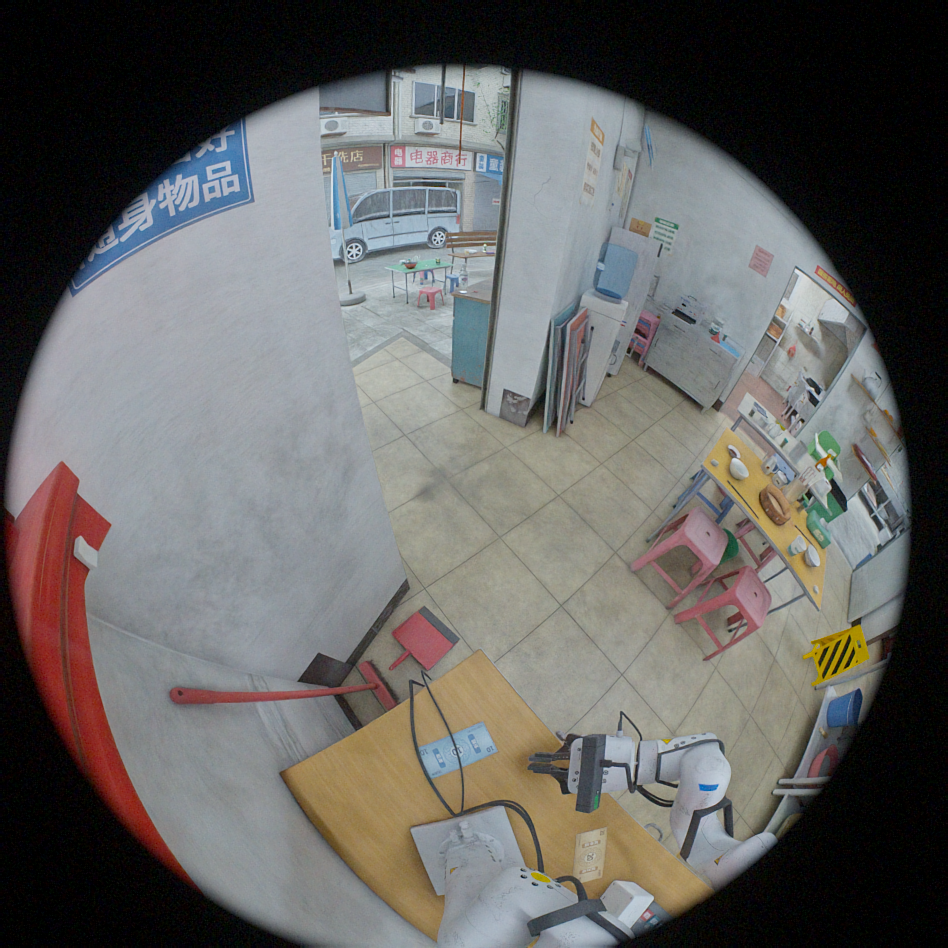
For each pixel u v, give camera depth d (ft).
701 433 7.888
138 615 0.959
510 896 0.479
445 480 6.281
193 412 0.958
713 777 0.651
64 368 0.332
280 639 2.286
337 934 0.429
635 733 3.734
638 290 6.212
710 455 3.819
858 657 2.298
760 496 3.377
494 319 5.568
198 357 0.854
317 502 2.061
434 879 1.016
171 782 0.585
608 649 4.543
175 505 1.048
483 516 5.855
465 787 1.445
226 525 1.395
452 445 6.820
